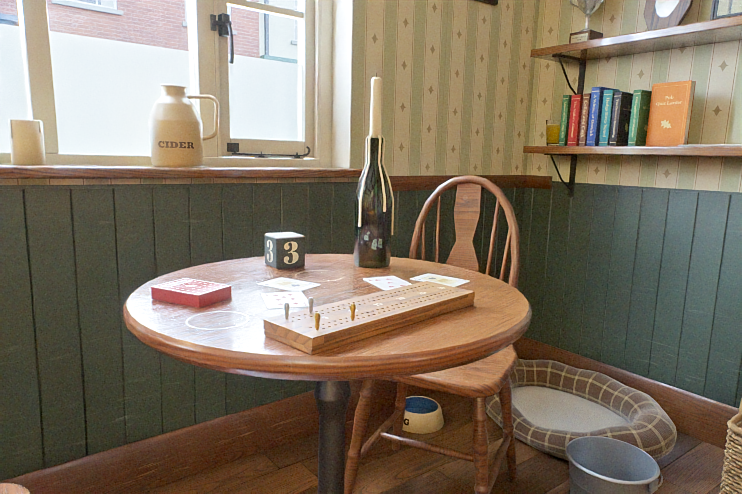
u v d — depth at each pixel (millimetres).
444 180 2102
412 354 612
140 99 1550
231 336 650
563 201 2301
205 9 1590
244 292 851
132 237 1454
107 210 1407
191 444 1626
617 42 1847
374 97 1026
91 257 1401
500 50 2214
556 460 1780
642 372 2101
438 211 1657
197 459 1645
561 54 2049
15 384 1343
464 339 662
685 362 1976
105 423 1485
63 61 1426
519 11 2248
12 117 1379
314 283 917
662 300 2019
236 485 1604
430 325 712
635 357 2117
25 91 1387
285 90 1825
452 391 1269
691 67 1881
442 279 973
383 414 2052
